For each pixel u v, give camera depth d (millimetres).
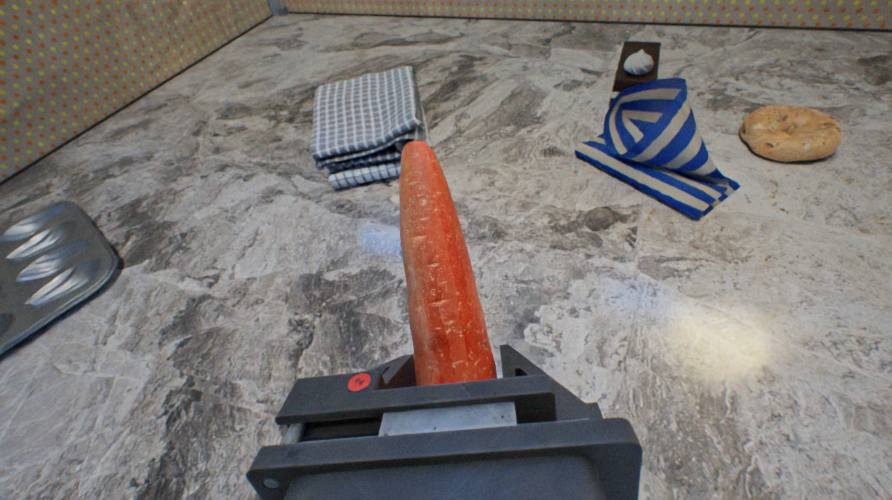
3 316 394
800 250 348
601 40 661
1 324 394
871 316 302
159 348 361
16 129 585
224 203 492
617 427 93
